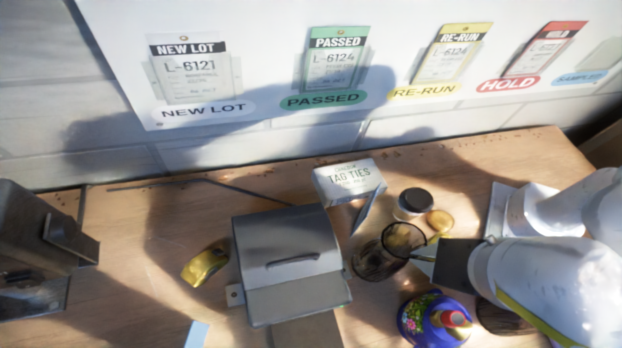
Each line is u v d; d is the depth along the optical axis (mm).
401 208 705
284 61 536
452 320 474
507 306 301
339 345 544
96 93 518
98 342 544
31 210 373
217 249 620
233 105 600
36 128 551
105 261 624
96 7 384
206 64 492
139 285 606
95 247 496
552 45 665
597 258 254
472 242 371
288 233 586
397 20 517
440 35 561
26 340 530
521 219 739
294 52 524
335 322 563
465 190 846
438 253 421
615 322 239
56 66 458
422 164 880
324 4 459
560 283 247
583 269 248
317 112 684
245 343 573
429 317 534
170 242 663
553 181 906
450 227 739
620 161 1142
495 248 323
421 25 539
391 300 652
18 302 557
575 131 1228
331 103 668
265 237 576
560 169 938
